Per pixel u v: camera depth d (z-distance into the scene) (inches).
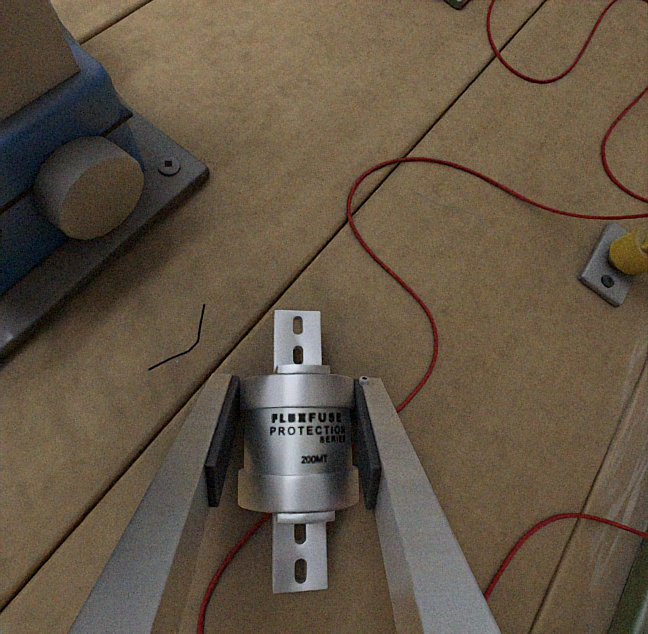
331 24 6.45
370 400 3.78
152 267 4.77
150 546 2.29
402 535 2.44
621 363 5.49
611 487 4.94
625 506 4.90
